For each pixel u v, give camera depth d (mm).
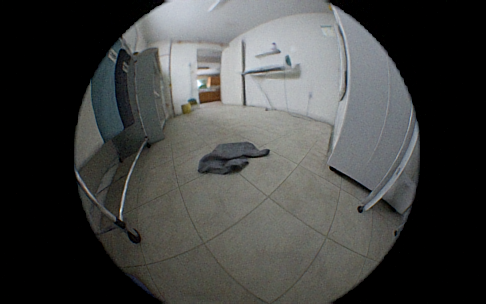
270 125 893
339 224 152
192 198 265
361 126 177
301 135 707
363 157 196
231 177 352
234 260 125
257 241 168
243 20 728
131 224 105
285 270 93
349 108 195
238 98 2453
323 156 458
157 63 424
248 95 2359
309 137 681
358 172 223
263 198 277
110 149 238
